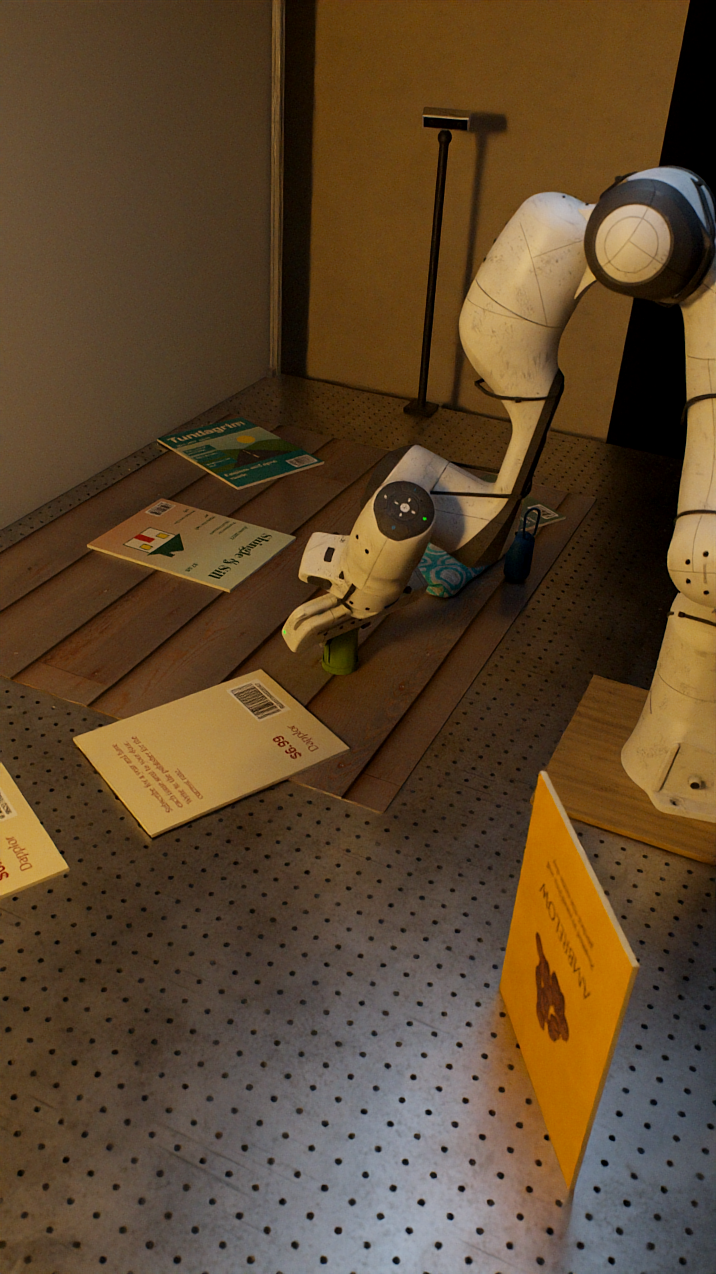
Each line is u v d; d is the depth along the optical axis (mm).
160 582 1655
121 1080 937
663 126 2064
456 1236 838
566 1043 860
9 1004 998
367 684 1453
